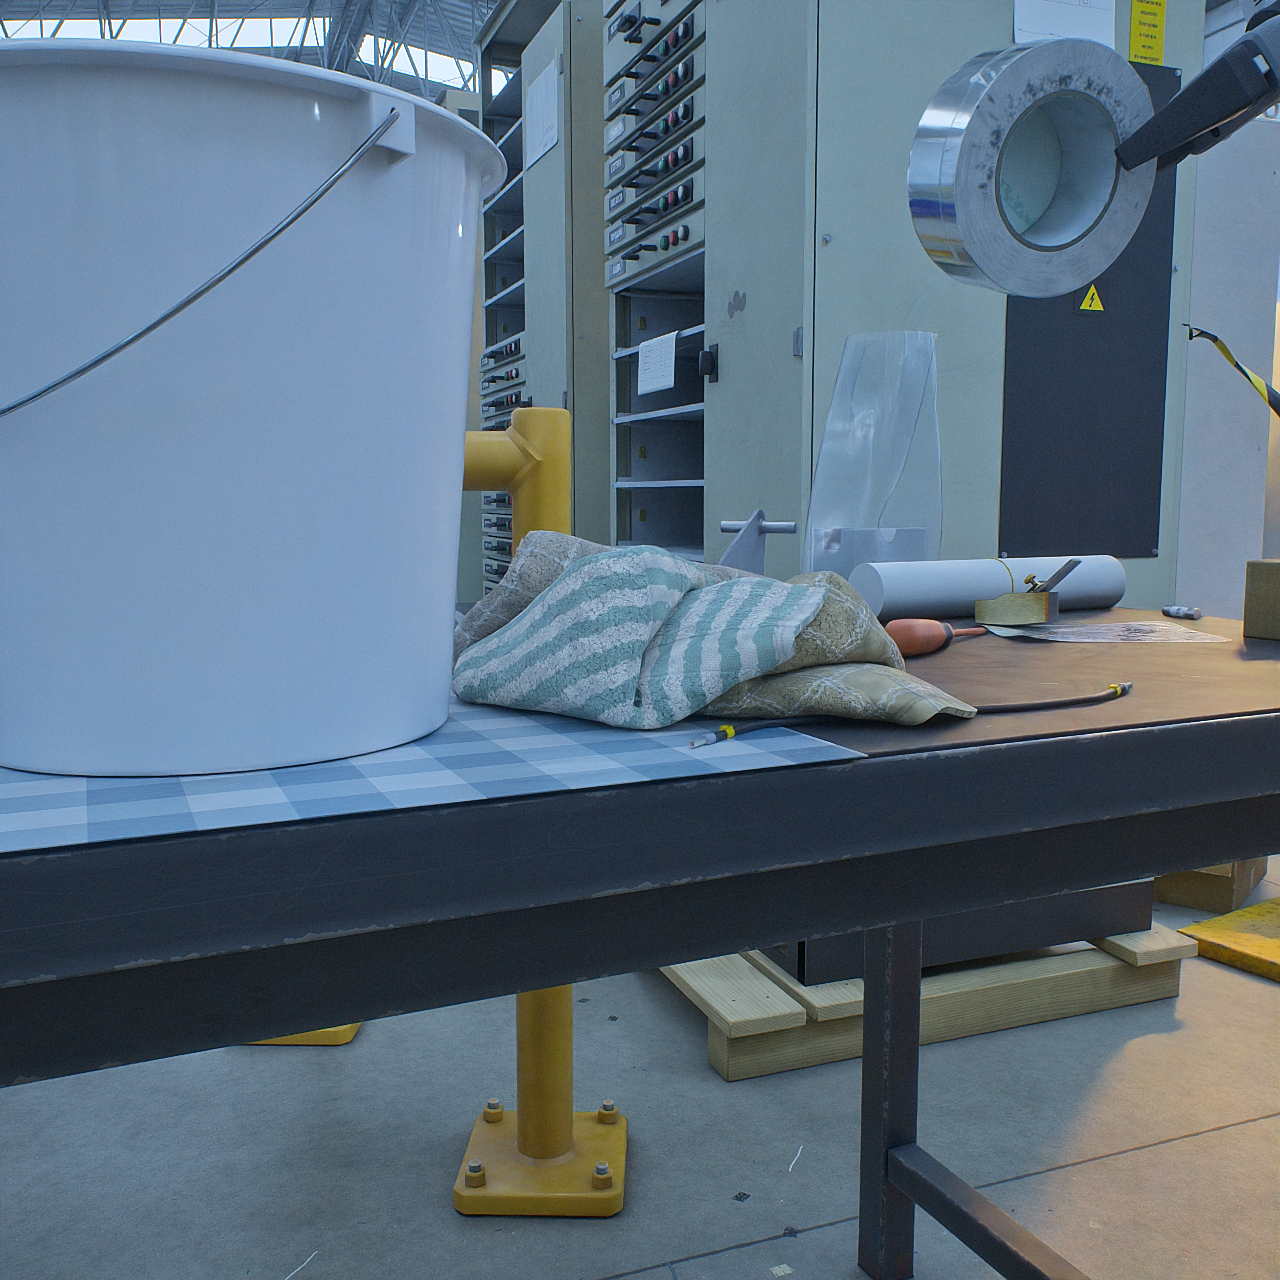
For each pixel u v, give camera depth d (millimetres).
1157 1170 1727
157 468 449
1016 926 2227
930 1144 1797
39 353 440
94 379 440
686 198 2345
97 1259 1530
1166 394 2216
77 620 459
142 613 458
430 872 438
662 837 477
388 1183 1698
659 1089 1965
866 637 606
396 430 499
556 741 541
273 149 443
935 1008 2120
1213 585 3944
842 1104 1916
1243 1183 1694
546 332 3272
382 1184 1696
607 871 469
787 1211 1630
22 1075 443
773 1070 2014
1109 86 660
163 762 470
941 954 2173
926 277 2009
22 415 446
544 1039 1665
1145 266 2164
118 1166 1742
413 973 503
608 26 2717
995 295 2061
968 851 623
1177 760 595
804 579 617
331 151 456
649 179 2525
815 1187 1686
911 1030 1448
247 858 410
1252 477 3952
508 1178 1649
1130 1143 1799
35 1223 1606
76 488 448
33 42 408
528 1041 1670
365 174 467
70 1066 450
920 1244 1558
